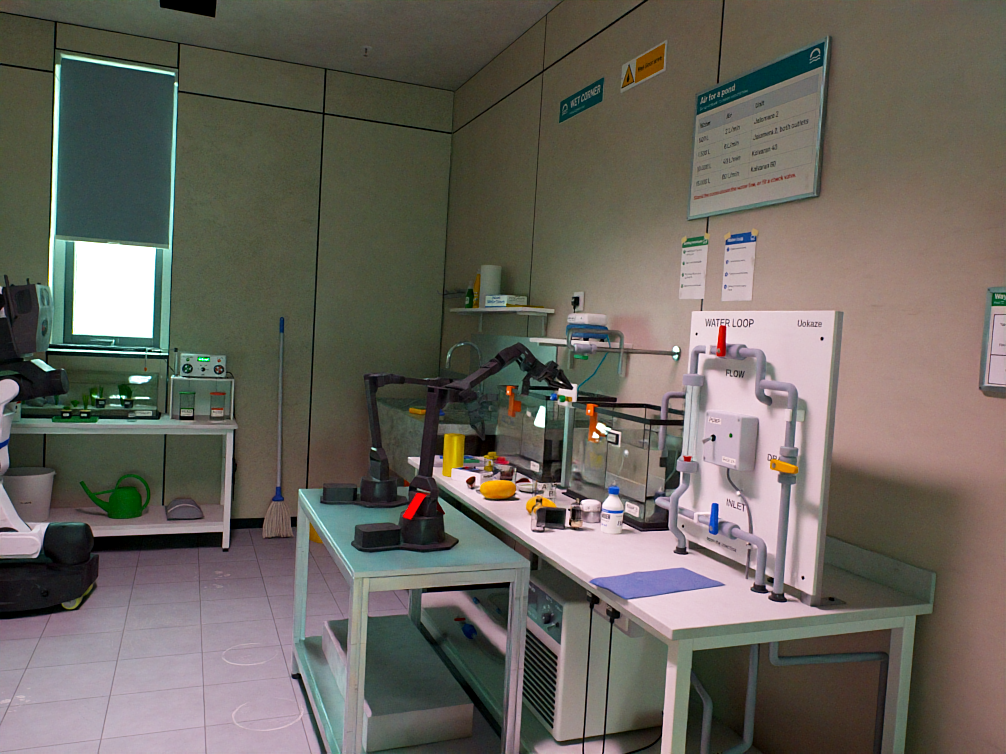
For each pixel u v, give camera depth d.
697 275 2.667
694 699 2.613
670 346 2.805
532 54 4.047
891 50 1.954
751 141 2.416
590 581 1.808
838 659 1.820
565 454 2.879
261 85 4.793
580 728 2.231
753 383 1.893
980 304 1.714
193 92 4.657
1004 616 1.644
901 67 1.925
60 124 4.484
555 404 3.661
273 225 4.881
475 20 4.037
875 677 1.941
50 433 4.068
